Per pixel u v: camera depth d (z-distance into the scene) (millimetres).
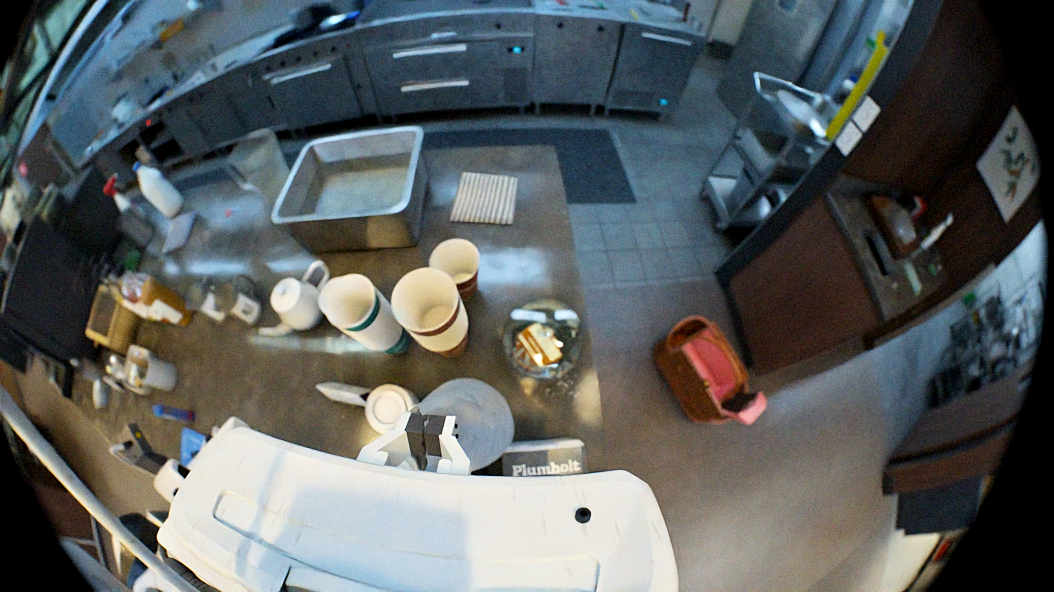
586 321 597
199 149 2115
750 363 1332
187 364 494
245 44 1866
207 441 300
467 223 718
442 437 134
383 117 2461
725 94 2759
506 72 2048
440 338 406
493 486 99
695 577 793
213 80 1587
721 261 1614
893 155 624
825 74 1491
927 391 941
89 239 507
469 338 578
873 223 767
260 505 67
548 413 505
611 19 1654
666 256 1743
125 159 1852
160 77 1796
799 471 997
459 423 197
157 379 402
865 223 763
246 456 87
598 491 95
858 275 699
